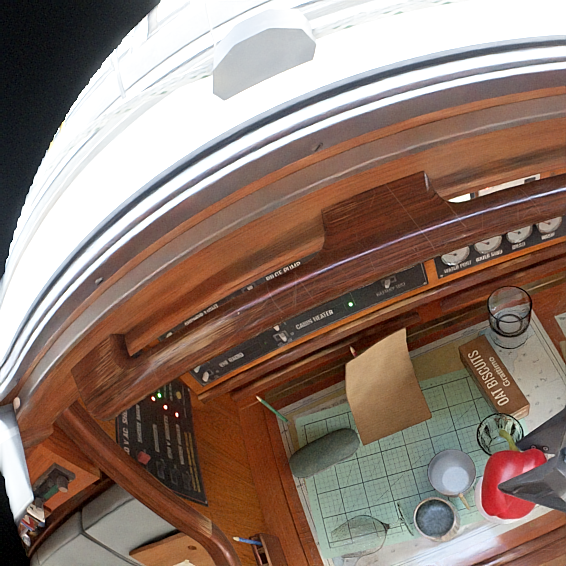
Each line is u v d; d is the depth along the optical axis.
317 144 0.153
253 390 0.886
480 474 0.828
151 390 0.231
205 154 0.128
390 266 0.260
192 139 0.126
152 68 0.974
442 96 0.158
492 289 0.986
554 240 0.819
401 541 0.773
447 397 0.891
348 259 0.252
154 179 0.119
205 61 0.442
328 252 0.249
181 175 0.127
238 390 0.869
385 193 0.253
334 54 0.136
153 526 0.843
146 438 0.471
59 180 0.792
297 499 0.804
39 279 0.104
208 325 0.234
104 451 0.346
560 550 0.788
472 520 0.792
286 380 0.912
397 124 0.179
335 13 0.501
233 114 0.130
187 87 0.437
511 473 0.500
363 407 0.872
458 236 0.266
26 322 0.101
